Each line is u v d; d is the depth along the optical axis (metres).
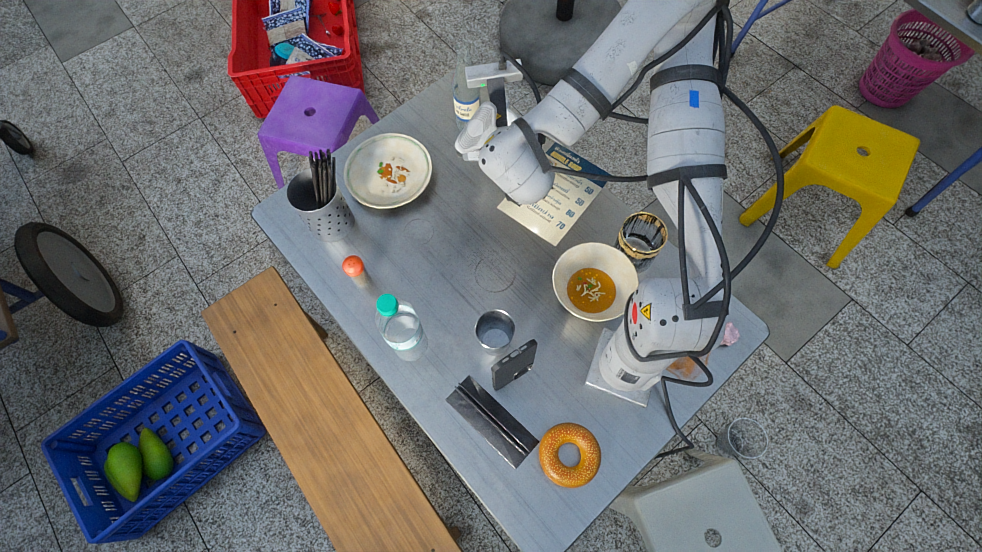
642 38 0.622
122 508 1.346
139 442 1.363
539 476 0.871
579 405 0.915
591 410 0.911
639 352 0.684
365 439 1.117
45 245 1.383
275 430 1.132
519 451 0.875
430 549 1.028
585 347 0.957
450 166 1.129
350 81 1.793
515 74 0.824
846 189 1.348
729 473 1.064
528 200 0.683
